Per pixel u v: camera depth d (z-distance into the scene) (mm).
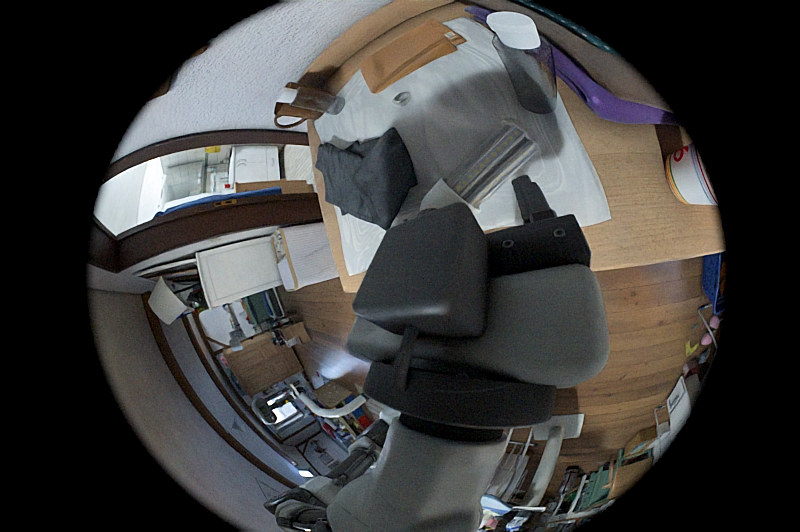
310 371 4553
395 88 171
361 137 232
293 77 196
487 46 80
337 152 242
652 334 439
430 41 97
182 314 1333
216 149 1287
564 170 114
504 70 94
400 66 139
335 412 416
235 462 841
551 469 533
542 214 61
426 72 139
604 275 646
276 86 200
